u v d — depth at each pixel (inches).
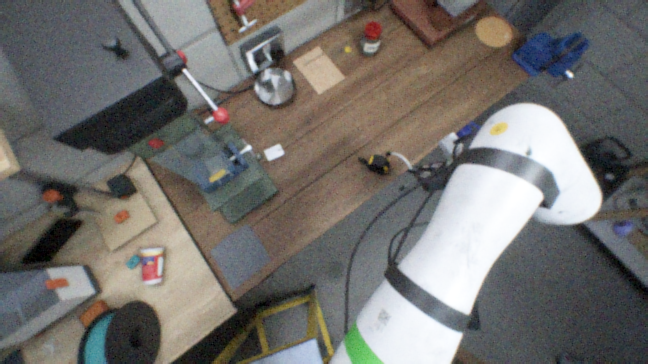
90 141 10.49
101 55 10.26
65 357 28.61
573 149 11.40
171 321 29.62
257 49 30.20
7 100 20.32
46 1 10.88
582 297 62.21
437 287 11.23
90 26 10.60
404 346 10.87
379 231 65.49
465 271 11.20
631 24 49.01
